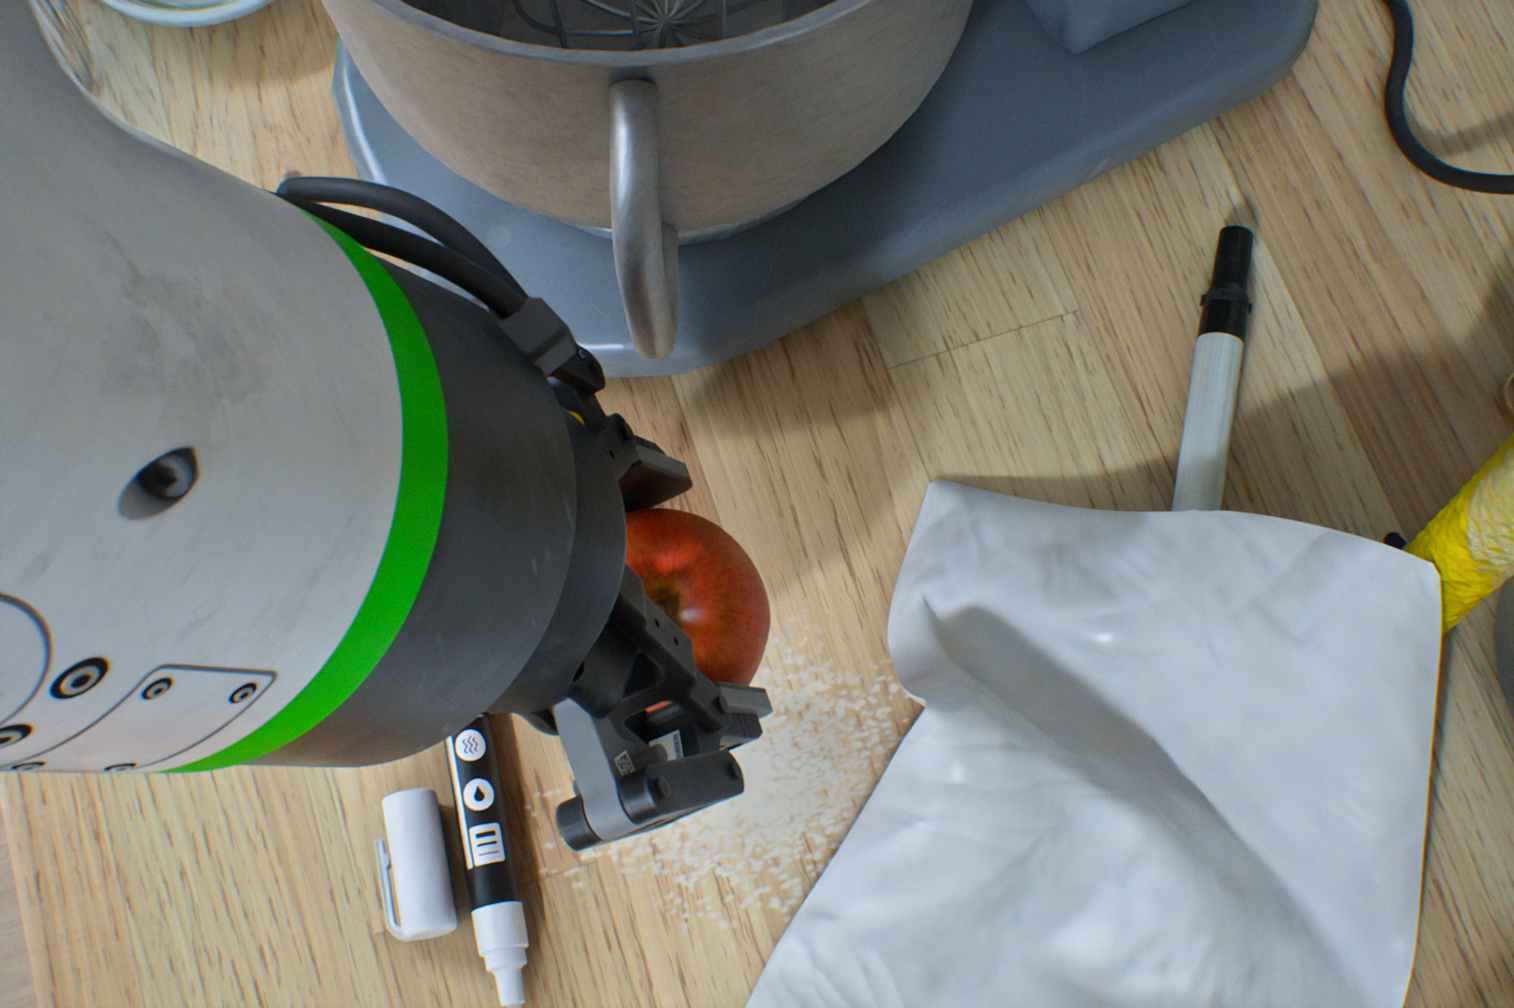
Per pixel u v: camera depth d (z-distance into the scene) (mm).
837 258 616
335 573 295
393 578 309
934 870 550
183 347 257
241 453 268
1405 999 565
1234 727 563
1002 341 643
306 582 289
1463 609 536
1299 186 663
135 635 263
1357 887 556
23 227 234
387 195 398
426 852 567
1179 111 639
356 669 314
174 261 260
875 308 648
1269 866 576
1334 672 540
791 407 635
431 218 390
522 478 347
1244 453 628
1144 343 642
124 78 682
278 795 589
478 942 562
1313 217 659
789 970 567
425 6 609
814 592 612
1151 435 630
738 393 637
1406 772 543
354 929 575
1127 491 623
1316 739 549
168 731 290
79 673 259
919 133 633
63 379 235
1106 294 649
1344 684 539
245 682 292
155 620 264
